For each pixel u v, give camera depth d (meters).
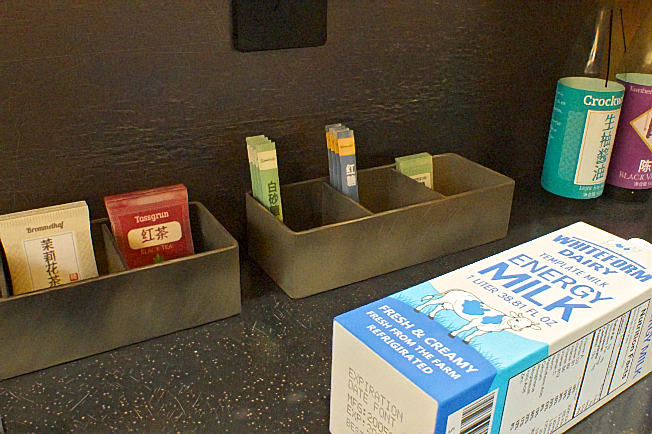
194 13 0.495
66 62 0.461
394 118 0.635
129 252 0.492
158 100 0.507
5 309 0.386
